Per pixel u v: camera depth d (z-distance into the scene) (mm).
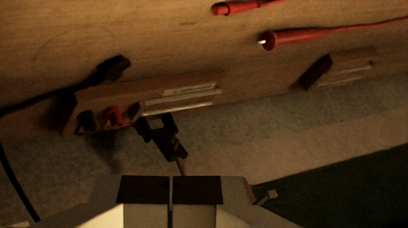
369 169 907
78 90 635
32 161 686
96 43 585
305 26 741
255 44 726
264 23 691
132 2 553
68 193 688
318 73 859
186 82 707
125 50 617
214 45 686
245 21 669
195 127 808
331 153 896
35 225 110
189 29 635
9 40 526
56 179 689
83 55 593
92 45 585
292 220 803
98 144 733
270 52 762
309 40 744
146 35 610
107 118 691
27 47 545
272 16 685
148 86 681
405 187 925
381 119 978
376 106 987
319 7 714
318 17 735
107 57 614
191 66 706
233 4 619
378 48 904
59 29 542
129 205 122
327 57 841
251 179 811
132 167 739
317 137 898
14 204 656
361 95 982
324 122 918
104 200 122
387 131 972
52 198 678
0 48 530
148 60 653
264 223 114
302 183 838
